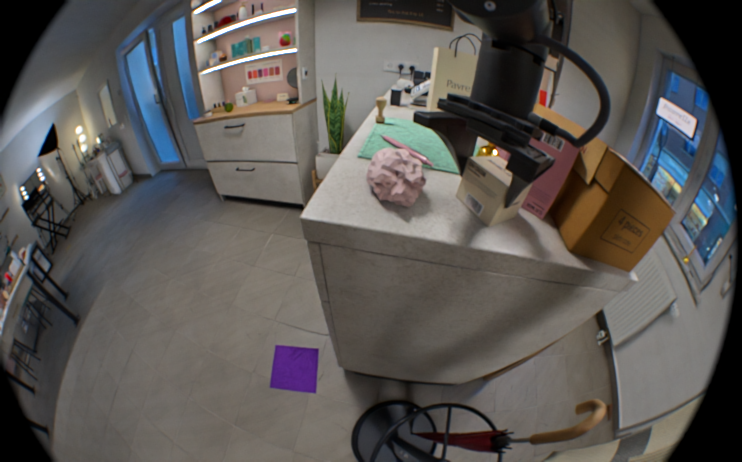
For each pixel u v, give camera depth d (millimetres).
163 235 1437
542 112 256
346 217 226
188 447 485
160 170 2401
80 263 1064
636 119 487
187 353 840
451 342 395
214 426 611
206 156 1391
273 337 983
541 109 257
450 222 227
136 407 512
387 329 393
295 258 1344
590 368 710
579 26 386
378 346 485
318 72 1201
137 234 1431
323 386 835
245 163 1390
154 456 355
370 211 234
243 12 738
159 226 1516
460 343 394
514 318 289
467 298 269
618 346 638
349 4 813
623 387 428
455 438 371
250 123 1153
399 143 342
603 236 162
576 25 396
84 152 1745
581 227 179
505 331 328
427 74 919
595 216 154
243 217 1607
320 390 821
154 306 987
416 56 1015
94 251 1215
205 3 584
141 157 2019
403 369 642
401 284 274
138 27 650
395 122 470
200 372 787
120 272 1111
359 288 301
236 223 1556
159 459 358
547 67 207
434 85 492
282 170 1384
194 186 1975
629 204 118
